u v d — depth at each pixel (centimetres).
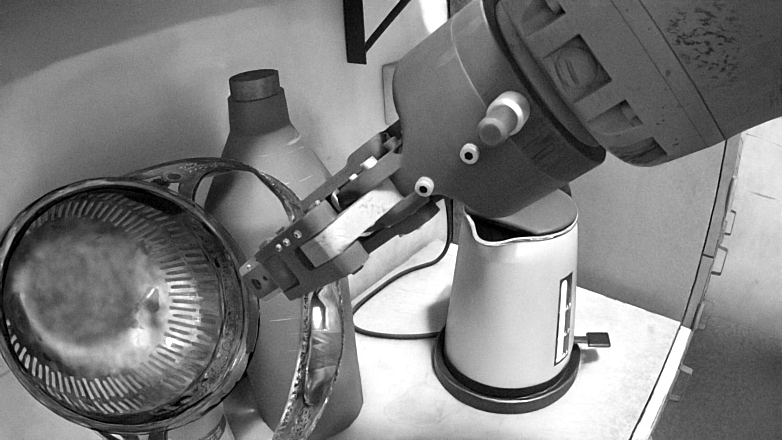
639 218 71.2
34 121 36.7
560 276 51.6
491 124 13.6
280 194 27.5
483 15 16.1
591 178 73.9
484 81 16.0
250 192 41.9
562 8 13.1
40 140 37.6
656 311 74.7
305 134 63.1
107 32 39.8
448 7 78.4
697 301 69.5
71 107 39.3
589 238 78.1
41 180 38.7
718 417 144.3
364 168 19.0
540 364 55.0
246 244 42.7
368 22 65.9
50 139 38.4
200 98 50.2
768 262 165.8
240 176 42.1
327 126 65.7
